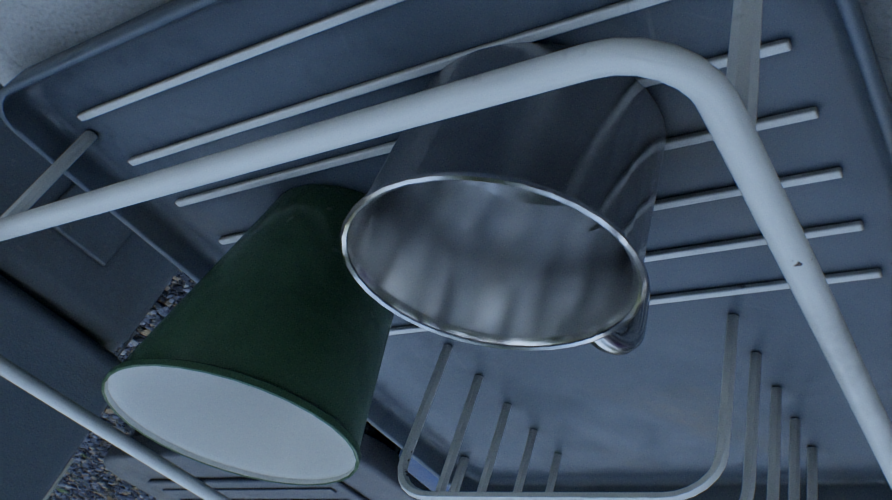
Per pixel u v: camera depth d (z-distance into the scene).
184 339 0.277
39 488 0.528
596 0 0.250
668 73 0.130
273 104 0.319
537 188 0.212
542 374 0.432
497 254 0.304
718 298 0.349
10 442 0.518
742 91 0.147
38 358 0.544
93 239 0.608
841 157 0.275
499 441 0.448
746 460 0.333
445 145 0.231
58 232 0.590
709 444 0.450
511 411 0.473
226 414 0.344
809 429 0.414
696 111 0.274
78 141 0.351
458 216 0.310
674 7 0.246
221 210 0.383
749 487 0.324
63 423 0.549
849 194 0.287
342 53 0.290
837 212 0.295
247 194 0.369
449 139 0.233
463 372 0.450
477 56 0.267
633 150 0.245
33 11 0.314
